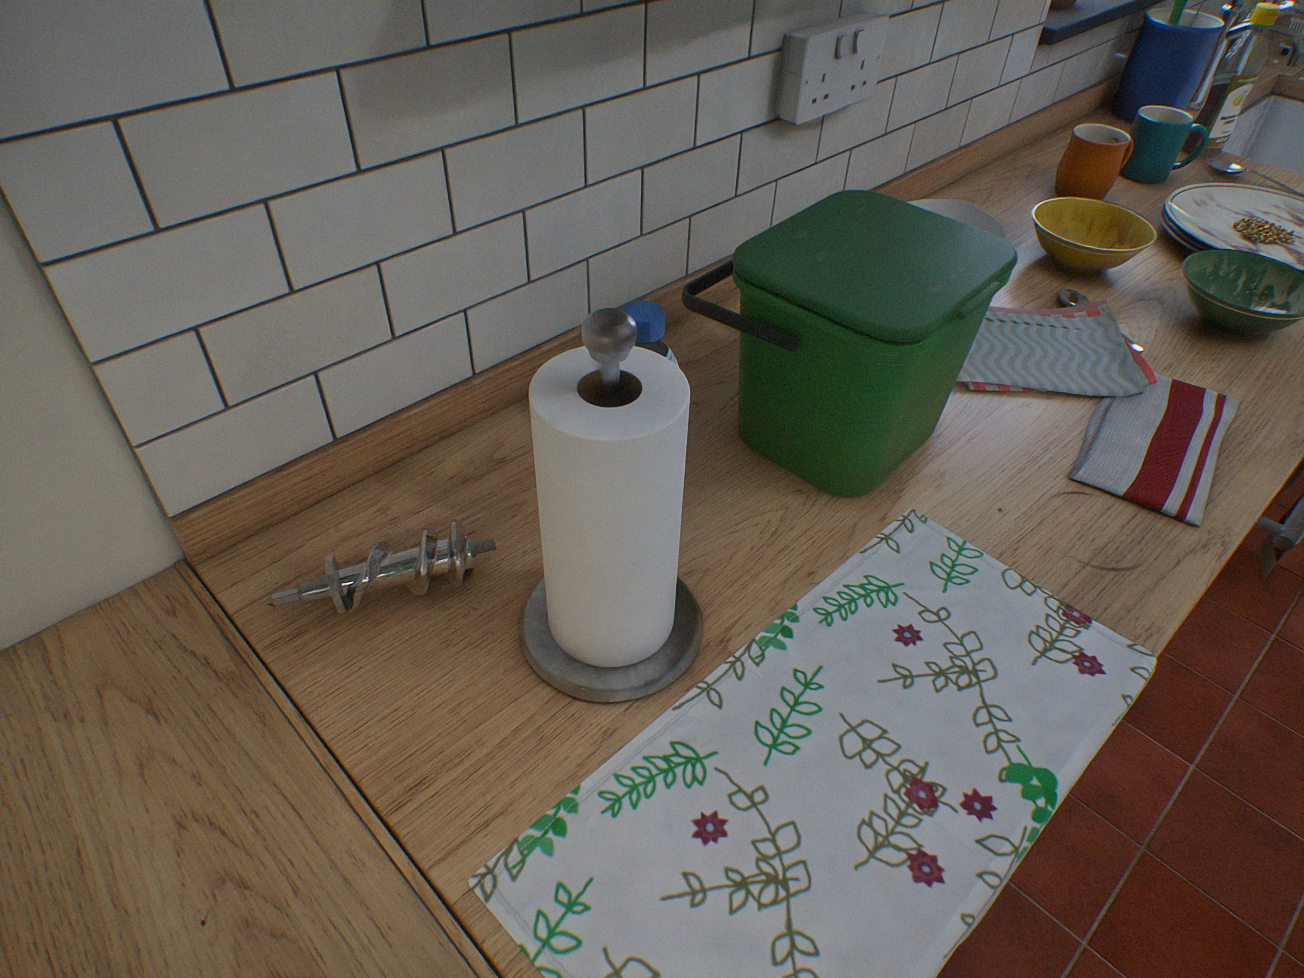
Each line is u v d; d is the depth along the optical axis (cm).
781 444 81.6
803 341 72.3
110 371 59.8
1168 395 93.7
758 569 73.9
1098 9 139.7
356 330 72.2
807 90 92.9
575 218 83.2
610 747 61.0
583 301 90.0
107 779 58.1
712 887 54.1
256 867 54.1
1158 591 73.6
